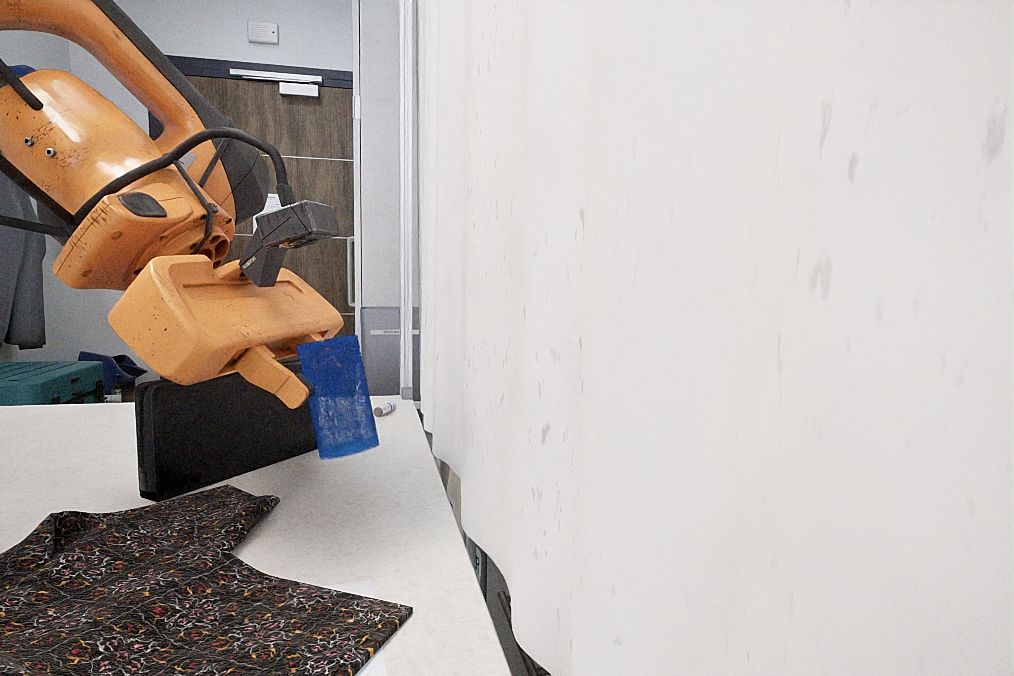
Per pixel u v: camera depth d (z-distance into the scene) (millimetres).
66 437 730
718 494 163
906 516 91
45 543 407
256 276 437
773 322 130
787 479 119
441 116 626
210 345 359
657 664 190
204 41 3072
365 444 438
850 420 101
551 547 301
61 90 429
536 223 297
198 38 3064
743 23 149
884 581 95
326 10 3180
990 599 78
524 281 312
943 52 85
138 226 384
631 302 195
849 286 102
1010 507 75
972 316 80
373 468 632
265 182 572
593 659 224
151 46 494
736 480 153
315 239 445
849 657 102
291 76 3139
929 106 87
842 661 103
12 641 296
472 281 445
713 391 164
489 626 349
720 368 161
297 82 3178
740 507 150
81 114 426
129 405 911
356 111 1662
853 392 101
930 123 87
